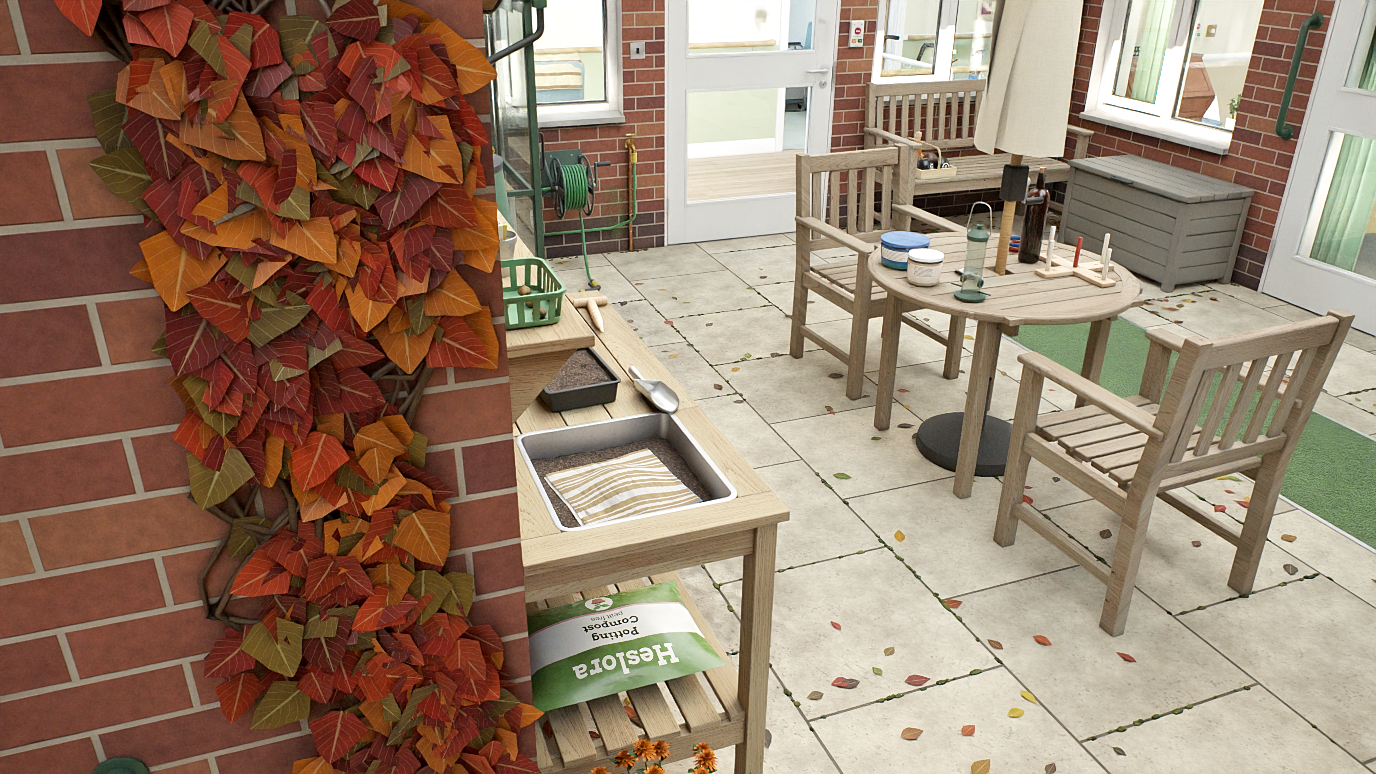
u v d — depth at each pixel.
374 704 1.243
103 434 1.022
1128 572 2.720
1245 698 2.594
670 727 2.098
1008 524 3.167
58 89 0.886
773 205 6.216
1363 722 2.518
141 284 0.977
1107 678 2.659
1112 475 2.774
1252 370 2.546
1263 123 5.241
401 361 1.076
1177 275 5.372
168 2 0.862
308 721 1.255
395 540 1.156
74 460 1.022
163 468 1.059
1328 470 3.663
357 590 1.167
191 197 0.933
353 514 1.133
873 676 2.660
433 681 1.267
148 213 0.929
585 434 2.239
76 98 0.894
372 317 1.034
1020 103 3.124
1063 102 3.119
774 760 2.392
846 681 2.637
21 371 0.970
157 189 0.925
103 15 0.876
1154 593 2.996
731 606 2.916
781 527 3.302
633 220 5.914
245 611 1.161
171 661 1.154
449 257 1.041
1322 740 2.462
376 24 0.933
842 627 2.842
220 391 1.011
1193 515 3.121
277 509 1.124
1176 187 5.337
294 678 1.204
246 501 1.107
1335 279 4.999
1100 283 3.333
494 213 1.047
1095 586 3.025
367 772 1.282
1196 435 2.976
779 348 4.659
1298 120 5.054
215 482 1.049
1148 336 3.145
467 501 1.208
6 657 1.081
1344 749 2.435
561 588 1.830
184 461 1.064
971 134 6.519
